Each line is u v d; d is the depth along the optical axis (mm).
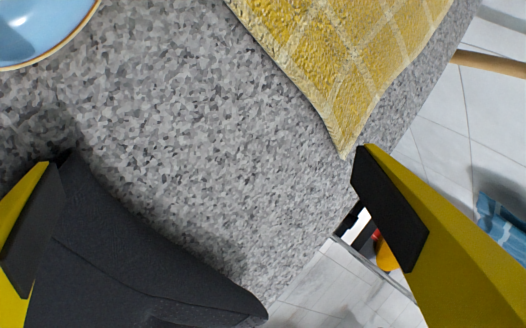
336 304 2571
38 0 65
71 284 127
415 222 56
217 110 161
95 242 127
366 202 76
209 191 179
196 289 164
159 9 124
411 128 858
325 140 213
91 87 123
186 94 148
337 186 242
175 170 162
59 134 122
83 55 115
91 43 115
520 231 588
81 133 128
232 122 168
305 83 175
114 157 141
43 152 121
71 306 130
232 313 184
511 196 682
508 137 527
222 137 169
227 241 202
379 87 213
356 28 183
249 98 168
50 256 118
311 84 178
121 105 133
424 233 54
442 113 669
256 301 200
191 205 176
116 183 147
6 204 54
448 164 853
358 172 80
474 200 896
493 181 709
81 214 122
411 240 57
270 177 199
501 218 640
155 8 123
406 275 62
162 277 150
